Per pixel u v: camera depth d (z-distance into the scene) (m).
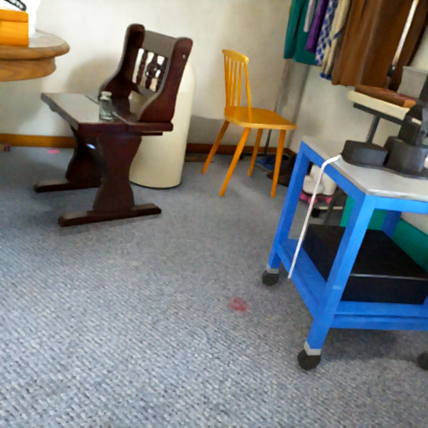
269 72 3.109
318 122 3.145
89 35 2.509
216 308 1.529
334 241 1.462
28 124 2.596
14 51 1.223
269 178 2.941
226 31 2.837
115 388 1.139
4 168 2.285
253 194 2.611
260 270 1.820
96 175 2.248
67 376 1.146
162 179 2.390
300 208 2.545
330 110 3.026
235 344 1.378
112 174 1.876
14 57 1.225
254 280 1.741
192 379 1.215
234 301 1.586
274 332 1.468
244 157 3.285
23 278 1.483
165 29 2.671
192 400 1.150
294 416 1.164
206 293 1.599
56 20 2.405
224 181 2.470
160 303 1.496
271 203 2.532
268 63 3.072
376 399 1.275
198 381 1.212
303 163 1.491
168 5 2.613
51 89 2.559
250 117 2.319
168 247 1.852
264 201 2.541
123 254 1.737
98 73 2.627
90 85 2.640
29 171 2.309
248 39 2.926
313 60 2.735
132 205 2.015
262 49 3.003
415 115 1.250
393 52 2.295
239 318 1.502
